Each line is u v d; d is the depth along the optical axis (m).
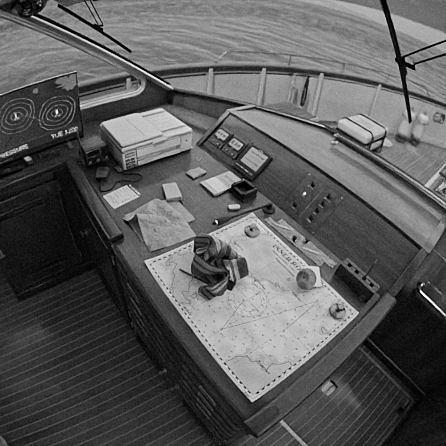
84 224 1.598
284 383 0.791
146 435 1.309
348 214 1.195
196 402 1.077
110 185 1.365
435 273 1.233
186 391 1.137
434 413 1.079
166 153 1.523
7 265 1.553
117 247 1.109
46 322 1.715
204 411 1.038
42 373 1.459
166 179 1.428
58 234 1.700
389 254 1.067
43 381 1.423
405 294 1.429
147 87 1.917
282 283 1.058
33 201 1.447
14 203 1.378
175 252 1.119
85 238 1.891
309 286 0.997
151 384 1.540
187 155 1.592
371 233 1.127
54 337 1.651
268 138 1.487
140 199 1.312
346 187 1.220
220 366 0.822
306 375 0.784
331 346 0.885
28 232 1.541
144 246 1.126
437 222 1.090
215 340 0.883
